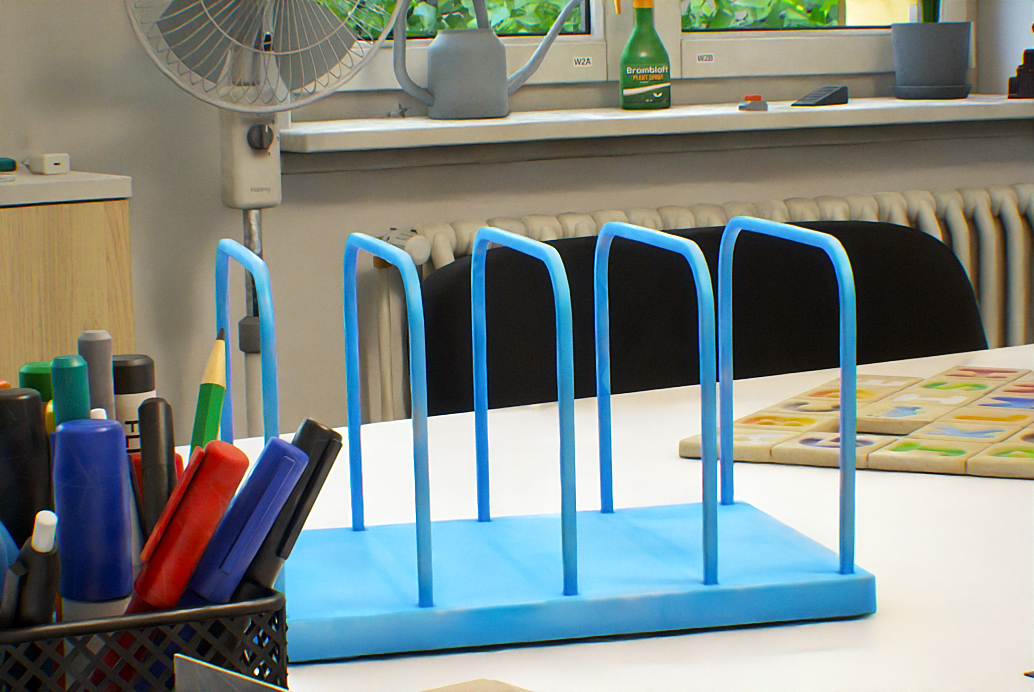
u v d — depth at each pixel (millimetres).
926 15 4253
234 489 585
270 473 596
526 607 949
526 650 948
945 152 4180
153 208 3478
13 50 3350
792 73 4270
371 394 3683
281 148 3502
